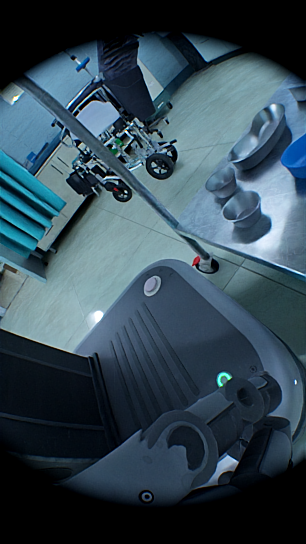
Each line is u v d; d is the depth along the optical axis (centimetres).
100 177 141.7
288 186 34.7
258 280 56.0
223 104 135.5
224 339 27.8
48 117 223.8
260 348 24.2
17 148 220.6
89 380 38.0
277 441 6.9
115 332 44.5
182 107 201.4
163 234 100.3
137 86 89.6
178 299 37.1
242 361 24.8
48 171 196.8
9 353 29.8
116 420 32.4
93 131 110.8
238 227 38.0
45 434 23.7
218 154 103.9
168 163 119.5
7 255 184.7
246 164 42.2
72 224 249.4
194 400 26.1
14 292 301.6
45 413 26.2
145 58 244.8
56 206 154.4
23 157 227.3
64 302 141.0
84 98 95.6
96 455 25.9
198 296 34.5
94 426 29.9
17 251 149.9
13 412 23.0
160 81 266.7
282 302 48.8
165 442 5.3
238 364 24.9
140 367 34.8
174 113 208.4
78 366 39.1
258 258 32.1
